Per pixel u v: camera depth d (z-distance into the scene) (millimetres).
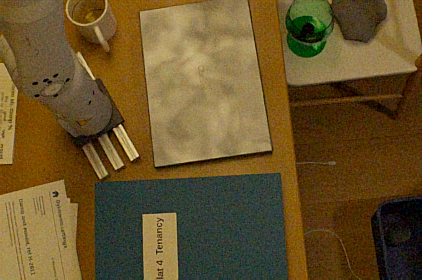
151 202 1046
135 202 1048
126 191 1054
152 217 1039
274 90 1132
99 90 1034
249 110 1101
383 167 1822
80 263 1072
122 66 1166
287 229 1064
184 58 1136
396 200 1596
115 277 1017
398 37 1449
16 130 1147
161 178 1103
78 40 1187
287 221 1068
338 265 1755
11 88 1163
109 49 1139
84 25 1090
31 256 1076
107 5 1098
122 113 1141
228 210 1034
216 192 1044
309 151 1850
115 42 1180
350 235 1776
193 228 1030
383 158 1829
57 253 1075
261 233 1020
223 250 1017
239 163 1101
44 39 715
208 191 1045
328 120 1871
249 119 1097
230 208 1035
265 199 1035
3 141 1135
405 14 1464
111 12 1134
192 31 1149
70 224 1087
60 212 1094
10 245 1084
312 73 1439
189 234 1028
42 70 773
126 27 1187
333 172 1828
